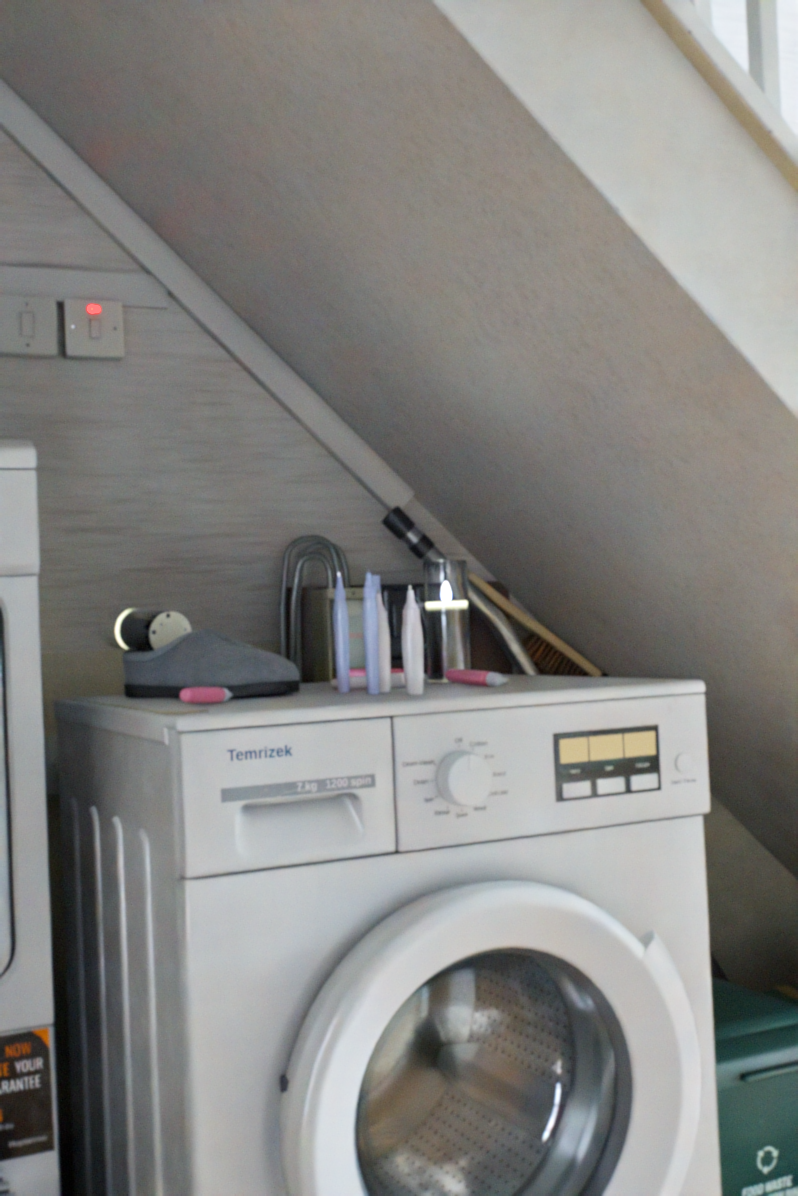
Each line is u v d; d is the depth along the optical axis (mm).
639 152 1277
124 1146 1389
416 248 1563
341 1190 1193
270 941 1224
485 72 1230
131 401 2033
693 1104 1359
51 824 1962
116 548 2016
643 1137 1343
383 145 1437
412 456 2072
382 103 1376
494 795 1326
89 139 1922
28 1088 1343
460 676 1528
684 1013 1358
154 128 1760
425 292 1633
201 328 2079
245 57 1478
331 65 1382
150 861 1285
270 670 1462
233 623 2082
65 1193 1951
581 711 1376
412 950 1224
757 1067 1621
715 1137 1440
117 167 1936
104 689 1998
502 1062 1668
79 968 1568
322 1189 1176
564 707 1367
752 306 1321
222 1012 1201
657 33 1289
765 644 1788
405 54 1287
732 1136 1625
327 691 1551
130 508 2027
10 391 1965
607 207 1270
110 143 1886
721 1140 1618
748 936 2428
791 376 1336
